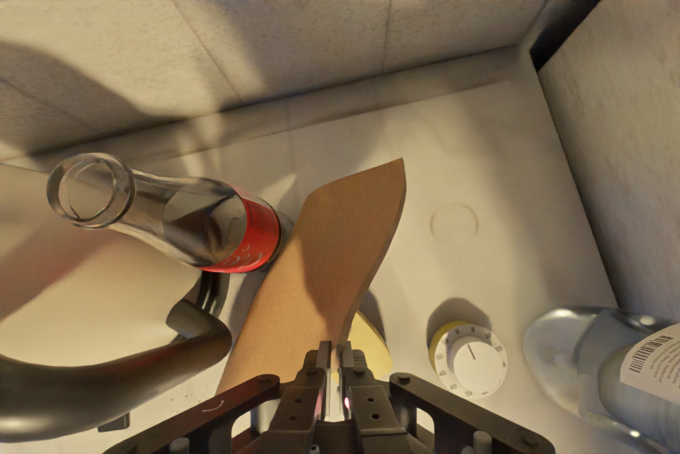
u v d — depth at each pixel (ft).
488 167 1.005
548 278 0.949
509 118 1.026
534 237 0.968
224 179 1.027
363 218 0.722
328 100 1.056
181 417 0.317
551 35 1.100
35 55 0.700
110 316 0.601
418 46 0.958
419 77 1.058
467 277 0.957
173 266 0.761
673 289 0.790
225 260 0.540
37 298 0.470
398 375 0.404
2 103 0.813
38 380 0.333
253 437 0.380
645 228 0.827
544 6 0.910
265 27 0.765
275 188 1.017
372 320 0.948
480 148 1.015
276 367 0.647
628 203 0.859
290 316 0.685
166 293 0.738
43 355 0.510
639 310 0.903
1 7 0.588
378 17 0.813
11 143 0.975
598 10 0.817
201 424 0.306
